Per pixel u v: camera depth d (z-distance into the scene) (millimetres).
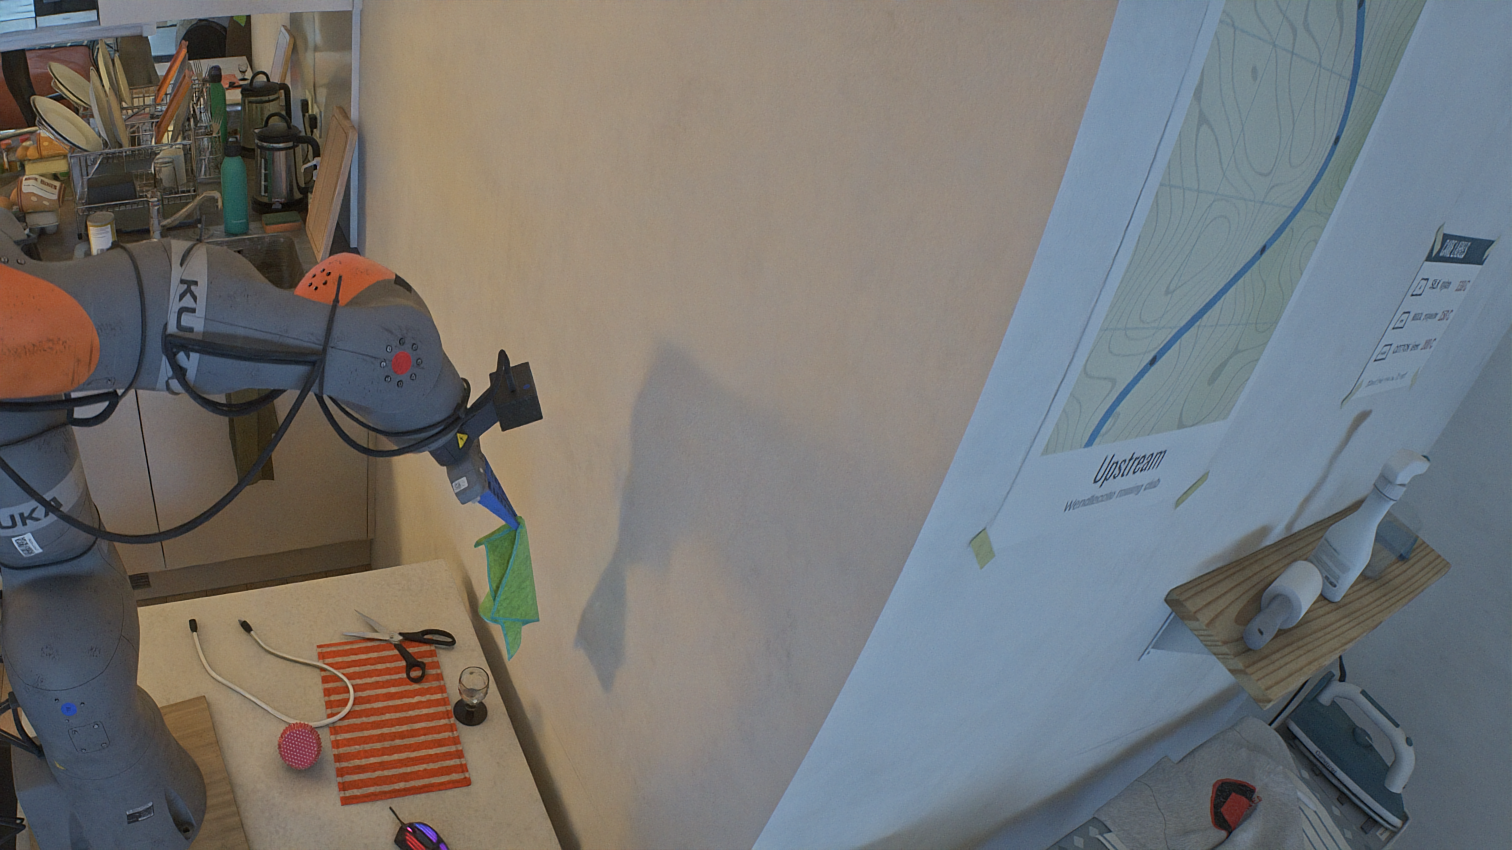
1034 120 399
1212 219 443
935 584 589
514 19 1087
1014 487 547
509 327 1276
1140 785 1107
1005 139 422
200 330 751
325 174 2213
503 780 1302
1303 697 1261
